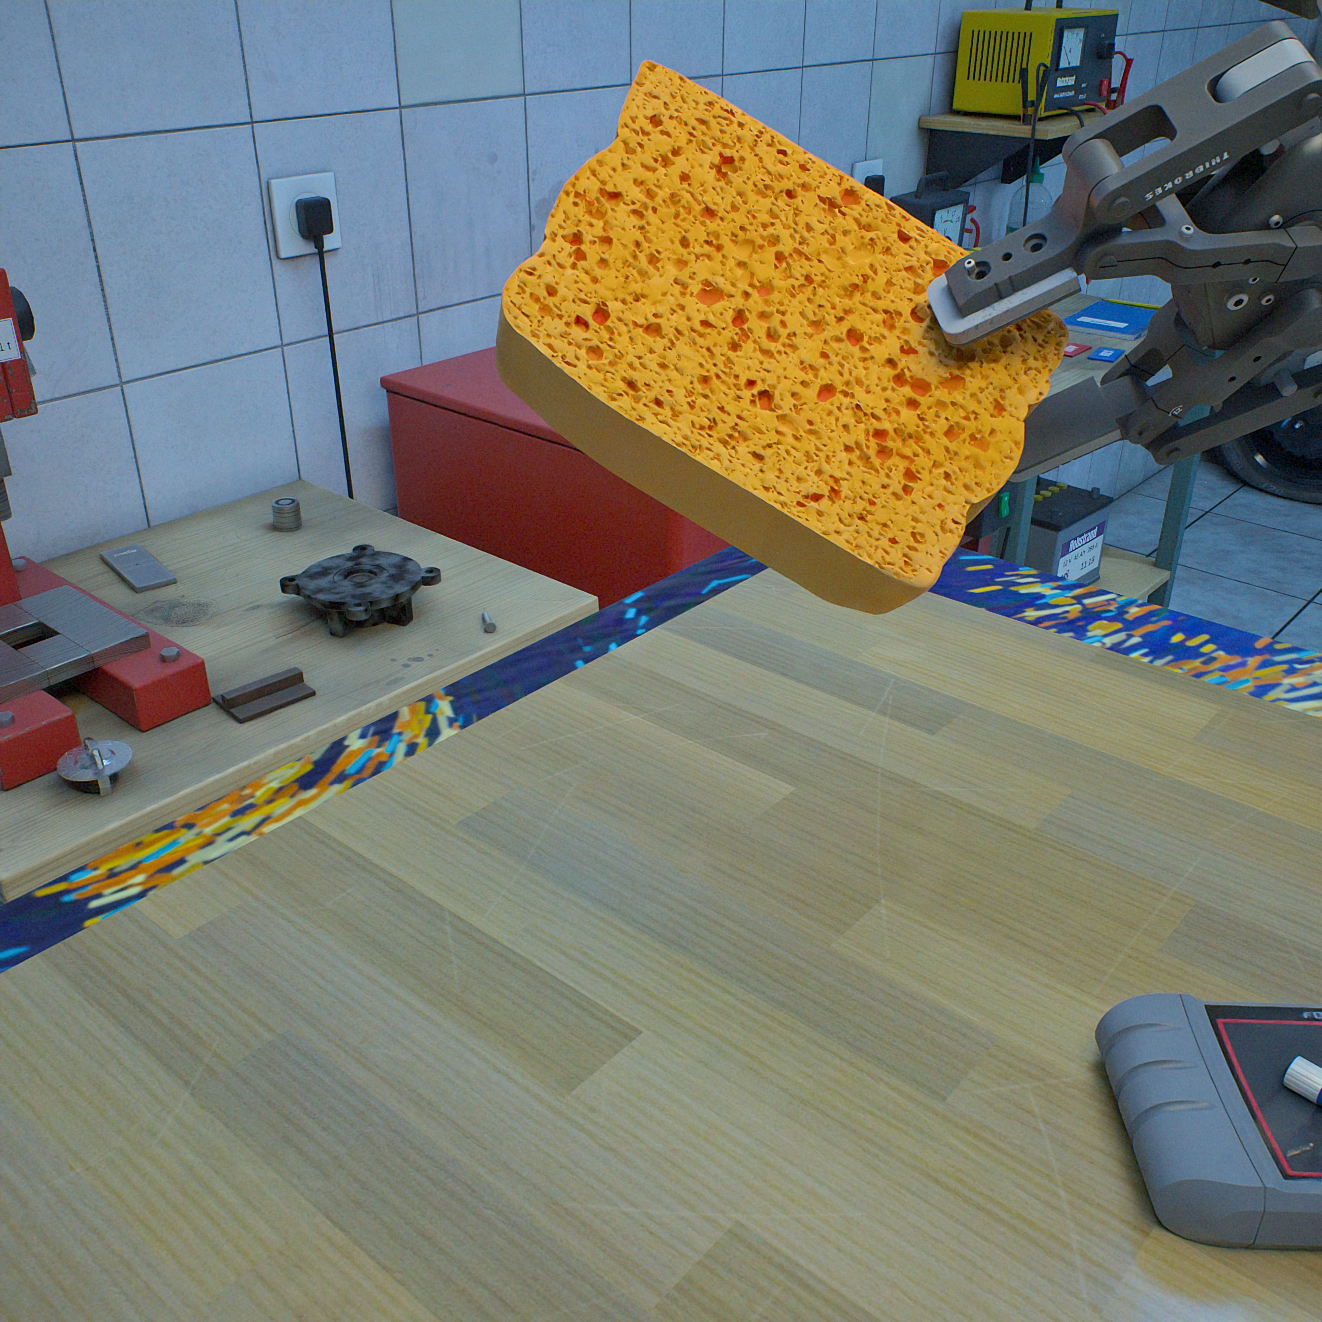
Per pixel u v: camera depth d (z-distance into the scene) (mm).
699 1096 629
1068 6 2621
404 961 713
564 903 756
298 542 1418
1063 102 2301
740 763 886
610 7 1722
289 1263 549
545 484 1447
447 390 1527
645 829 820
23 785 1007
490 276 1715
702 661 1013
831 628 1062
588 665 1007
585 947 723
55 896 762
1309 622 3029
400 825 823
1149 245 347
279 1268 547
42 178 1256
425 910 750
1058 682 985
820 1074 642
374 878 776
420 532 1442
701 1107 623
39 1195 579
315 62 1431
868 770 879
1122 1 2785
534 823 825
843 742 910
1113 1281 543
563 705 953
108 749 1001
